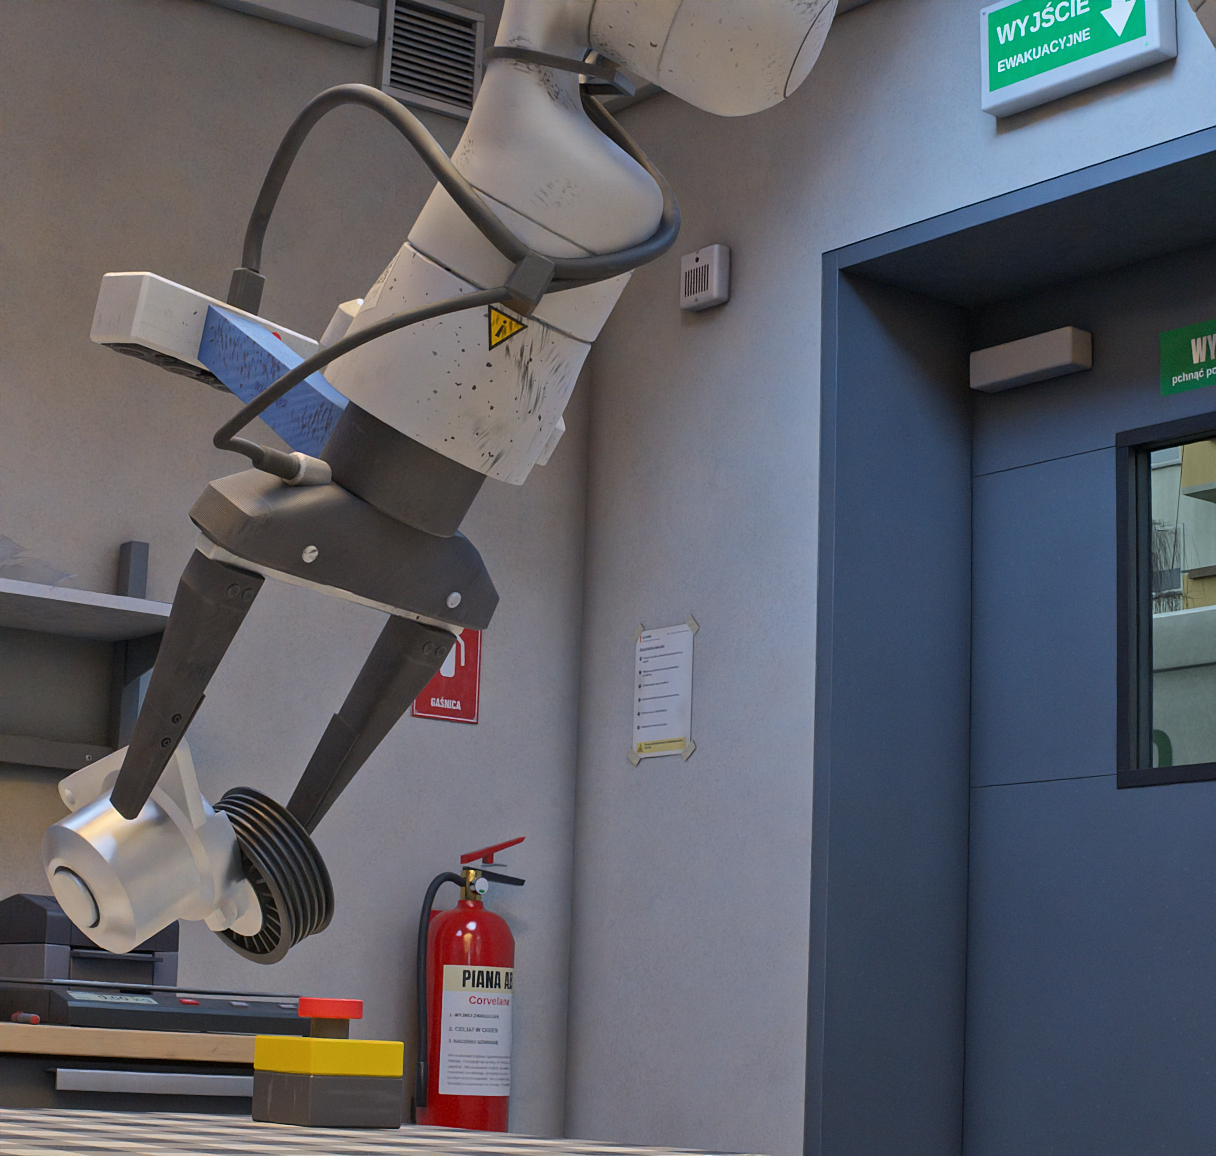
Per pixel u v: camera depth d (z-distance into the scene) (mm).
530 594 4142
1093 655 3664
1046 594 3759
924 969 3722
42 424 3628
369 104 800
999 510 3866
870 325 3825
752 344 3935
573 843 4129
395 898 3902
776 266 3914
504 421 778
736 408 3945
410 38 4132
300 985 3775
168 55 3839
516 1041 4008
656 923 3923
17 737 3499
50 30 3714
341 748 851
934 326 3914
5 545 3567
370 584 803
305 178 3971
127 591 3625
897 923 3699
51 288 3665
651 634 4037
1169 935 3466
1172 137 3271
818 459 3768
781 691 3762
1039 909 3677
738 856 3787
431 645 847
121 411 3713
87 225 3715
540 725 4120
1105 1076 3521
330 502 776
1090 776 3634
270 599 3833
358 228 4022
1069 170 3421
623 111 4313
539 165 763
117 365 3718
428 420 771
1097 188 3381
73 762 3549
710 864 3838
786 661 3762
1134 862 3540
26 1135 1174
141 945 3276
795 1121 3596
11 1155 1006
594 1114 3980
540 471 4188
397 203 4077
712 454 3978
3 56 3659
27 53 3685
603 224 770
